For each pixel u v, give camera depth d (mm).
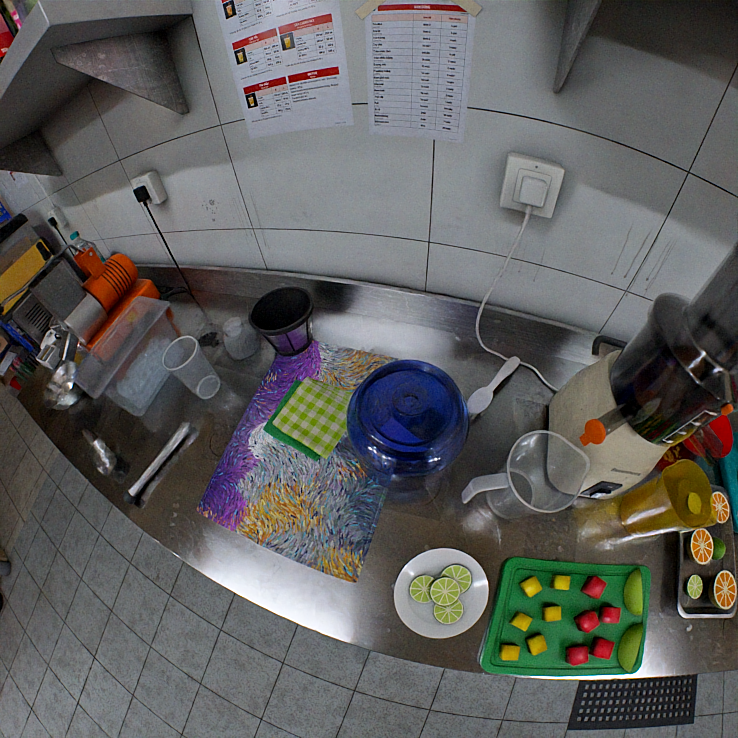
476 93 291
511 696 662
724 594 232
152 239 728
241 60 303
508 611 330
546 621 310
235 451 521
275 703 692
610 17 144
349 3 219
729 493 343
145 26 206
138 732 512
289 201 533
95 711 520
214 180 522
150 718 565
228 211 586
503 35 213
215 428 551
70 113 376
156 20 202
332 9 228
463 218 465
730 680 410
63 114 377
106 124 410
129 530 1097
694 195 253
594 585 310
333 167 453
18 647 588
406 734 612
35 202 689
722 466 384
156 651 765
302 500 466
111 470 472
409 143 385
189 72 320
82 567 942
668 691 492
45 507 1108
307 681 759
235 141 438
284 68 313
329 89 335
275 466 503
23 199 686
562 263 459
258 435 538
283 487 479
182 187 550
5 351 1943
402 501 460
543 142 314
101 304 625
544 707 605
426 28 232
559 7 160
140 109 382
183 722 584
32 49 114
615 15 140
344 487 477
